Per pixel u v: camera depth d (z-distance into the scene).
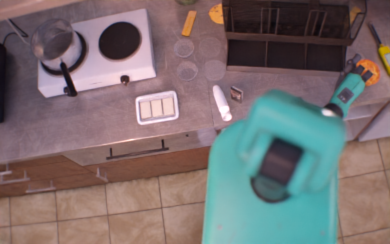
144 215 2.209
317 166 0.464
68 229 2.233
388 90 1.338
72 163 1.699
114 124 1.420
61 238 2.222
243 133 0.494
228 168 0.623
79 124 1.436
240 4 1.373
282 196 0.572
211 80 1.426
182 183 2.239
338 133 0.456
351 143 2.191
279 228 0.587
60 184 2.064
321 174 0.466
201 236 2.139
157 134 1.390
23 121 1.468
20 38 1.584
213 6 1.516
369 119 1.787
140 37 1.422
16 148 1.438
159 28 1.515
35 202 2.304
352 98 1.148
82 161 1.688
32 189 2.104
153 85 1.447
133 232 2.187
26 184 1.974
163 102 1.408
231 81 1.416
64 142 1.422
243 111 1.378
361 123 1.910
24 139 1.445
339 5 1.300
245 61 1.431
